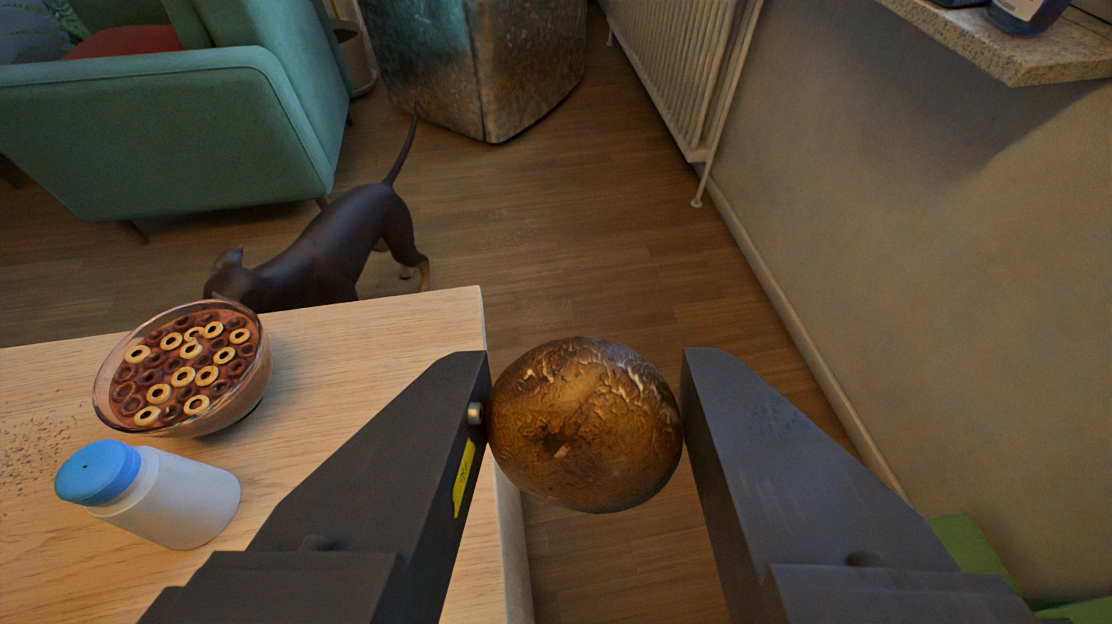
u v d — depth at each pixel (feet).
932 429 3.037
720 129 4.742
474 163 6.145
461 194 5.754
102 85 3.763
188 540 1.097
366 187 3.657
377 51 6.181
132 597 1.073
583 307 4.648
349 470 0.334
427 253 5.133
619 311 4.613
